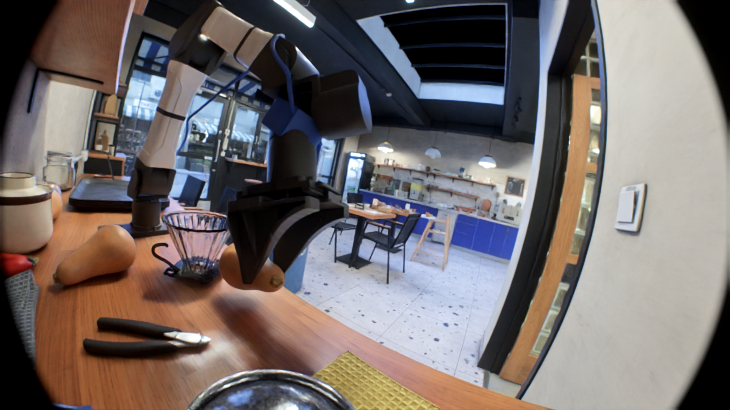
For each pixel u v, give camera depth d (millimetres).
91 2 102
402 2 2067
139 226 333
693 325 87
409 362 222
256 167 4515
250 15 2541
